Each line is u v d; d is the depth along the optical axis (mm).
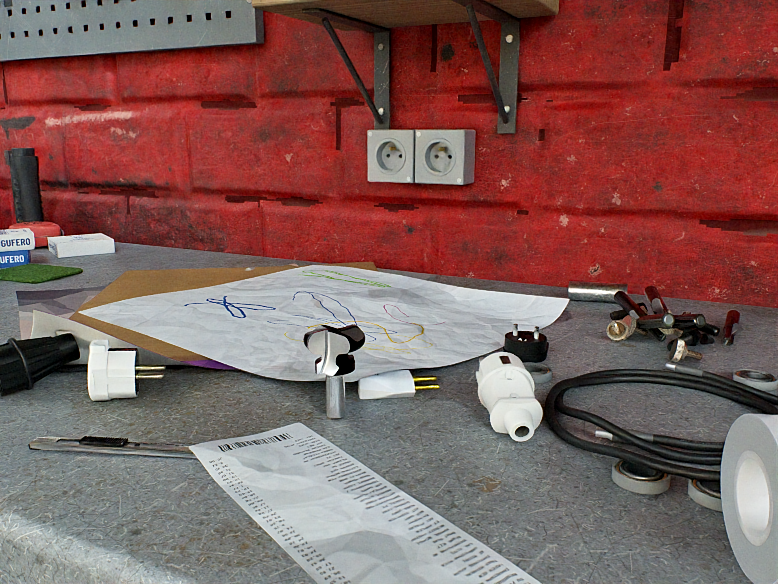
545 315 715
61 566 326
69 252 1066
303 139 1020
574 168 851
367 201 1002
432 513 349
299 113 1019
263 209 1087
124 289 830
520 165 882
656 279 839
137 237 1221
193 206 1151
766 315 728
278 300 747
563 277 884
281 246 1081
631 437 410
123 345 523
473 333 663
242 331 639
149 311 714
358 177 993
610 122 821
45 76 1241
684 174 798
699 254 808
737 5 740
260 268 955
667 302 785
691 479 369
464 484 378
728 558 312
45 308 754
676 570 304
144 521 343
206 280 881
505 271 920
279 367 551
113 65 1176
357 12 794
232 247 1127
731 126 766
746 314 732
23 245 985
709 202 791
